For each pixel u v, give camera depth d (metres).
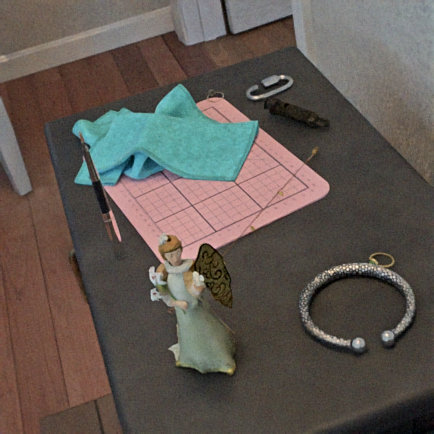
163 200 0.772
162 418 0.568
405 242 0.667
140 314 0.656
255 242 0.702
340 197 0.730
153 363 0.611
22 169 1.876
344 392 0.558
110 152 0.820
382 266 0.643
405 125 1.013
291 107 0.831
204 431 0.553
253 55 2.267
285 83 0.912
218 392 0.578
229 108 0.887
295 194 0.742
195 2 2.320
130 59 2.390
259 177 0.774
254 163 0.794
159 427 0.563
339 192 0.736
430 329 0.588
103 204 0.680
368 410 0.543
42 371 1.446
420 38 0.894
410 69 0.945
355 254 0.666
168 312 0.651
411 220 0.687
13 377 1.447
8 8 2.318
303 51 1.268
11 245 1.764
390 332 0.578
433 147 0.953
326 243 0.684
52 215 1.826
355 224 0.697
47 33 2.394
